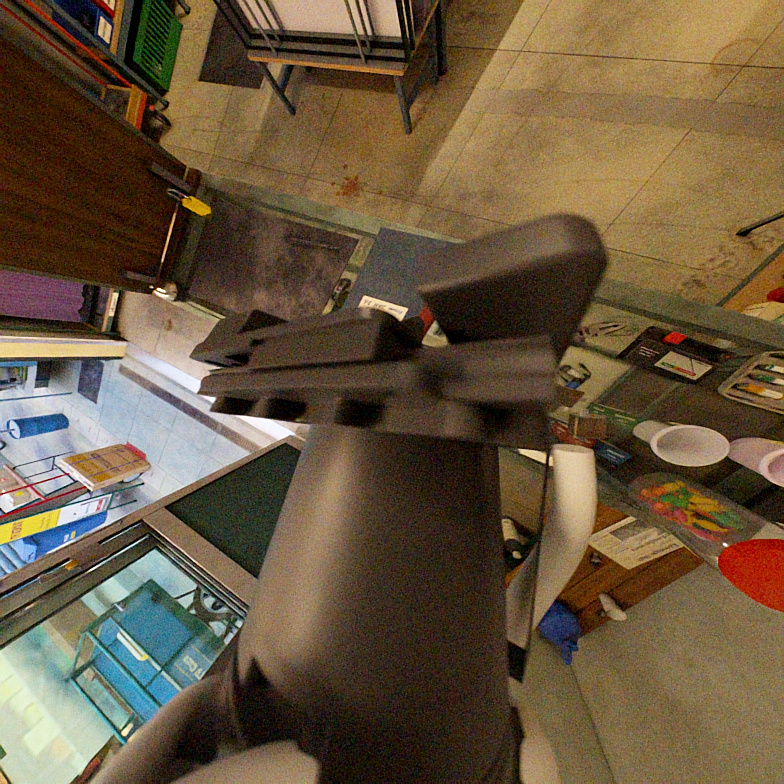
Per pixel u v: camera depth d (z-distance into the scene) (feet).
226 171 5.366
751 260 3.092
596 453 1.847
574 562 0.173
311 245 1.733
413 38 2.968
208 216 2.313
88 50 4.366
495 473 0.167
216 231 1.981
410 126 3.993
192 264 2.453
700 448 1.142
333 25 3.263
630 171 3.322
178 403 7.063
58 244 1.634
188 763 0.171
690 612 2.517
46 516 6.600
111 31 4.544
